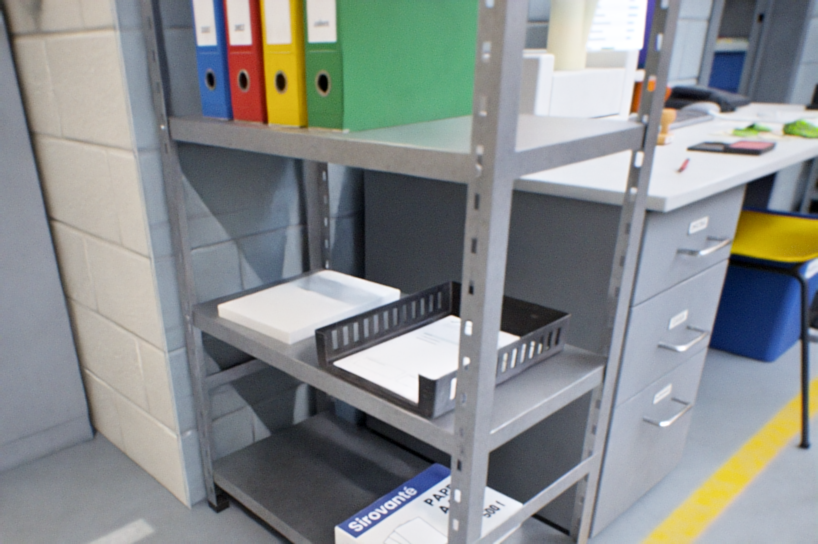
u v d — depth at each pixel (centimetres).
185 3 121.9
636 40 192.5
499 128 71.3
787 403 197.3
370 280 166.8
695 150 144.8
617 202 113.5
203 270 142.3
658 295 124.6
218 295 146.8
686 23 243.8
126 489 168.7
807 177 394.3
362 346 116.9
